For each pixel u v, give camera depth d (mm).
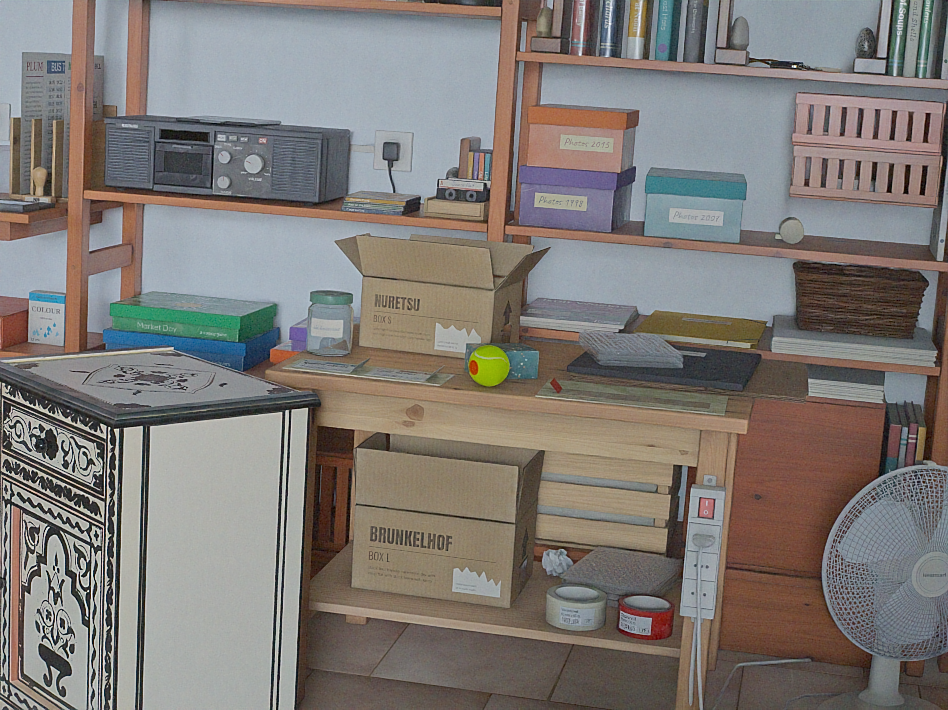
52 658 2527
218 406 2378
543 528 3337
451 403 2750
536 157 3222
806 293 3230
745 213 3469
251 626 2510
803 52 3393
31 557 2556
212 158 3392
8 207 3281
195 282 3740
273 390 2516
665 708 2984
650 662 3209
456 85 3549
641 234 3221
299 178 3348
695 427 2629
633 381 2821
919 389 3453
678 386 2808
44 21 3715
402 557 2951
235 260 3713
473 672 3099
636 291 3541
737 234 3175
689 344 3201
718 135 3455
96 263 3519
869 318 3219
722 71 3107
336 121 3615
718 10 3414
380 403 2775
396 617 2868
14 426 2541
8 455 2563
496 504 2895
